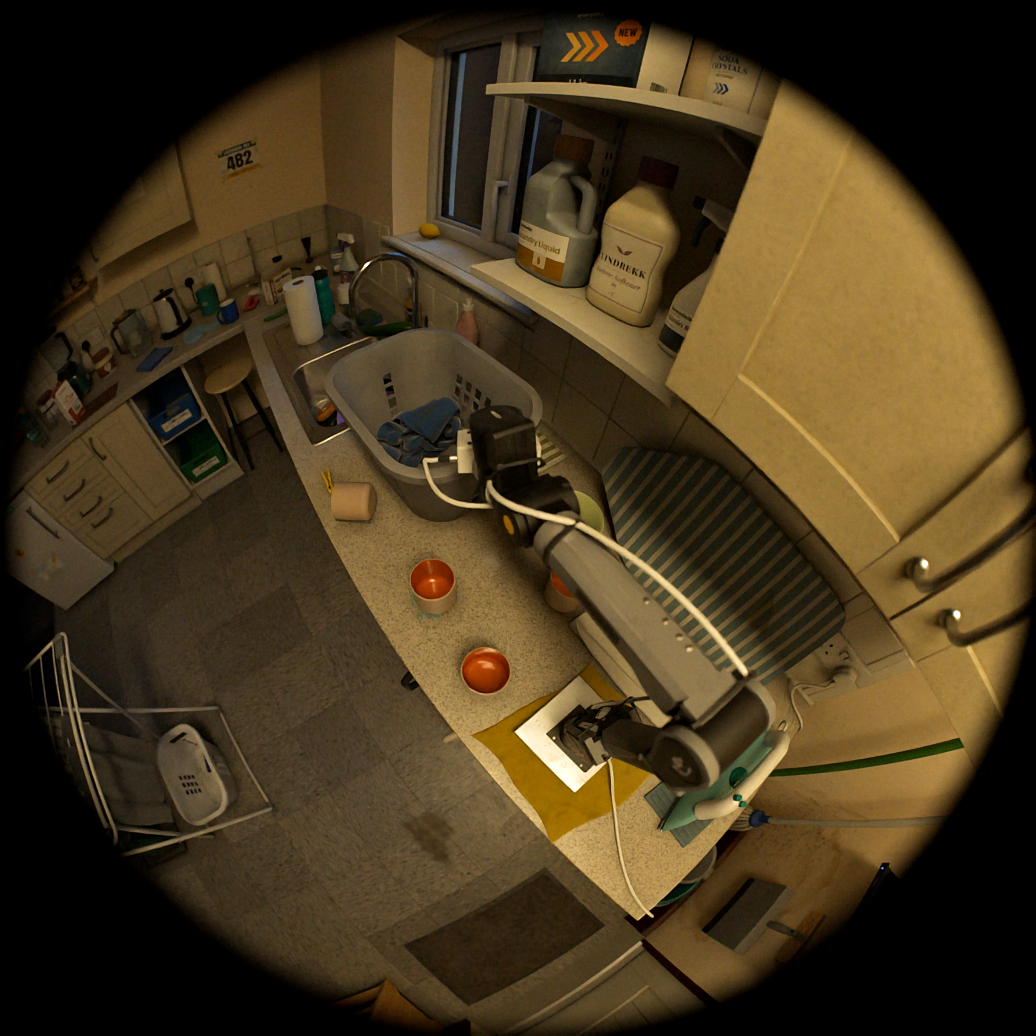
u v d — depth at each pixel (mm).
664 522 722
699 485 663
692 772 223
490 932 903
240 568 1587
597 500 893
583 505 817
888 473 190
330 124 956
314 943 737
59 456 816
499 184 777
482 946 859
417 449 873
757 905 587
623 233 398
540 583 768
